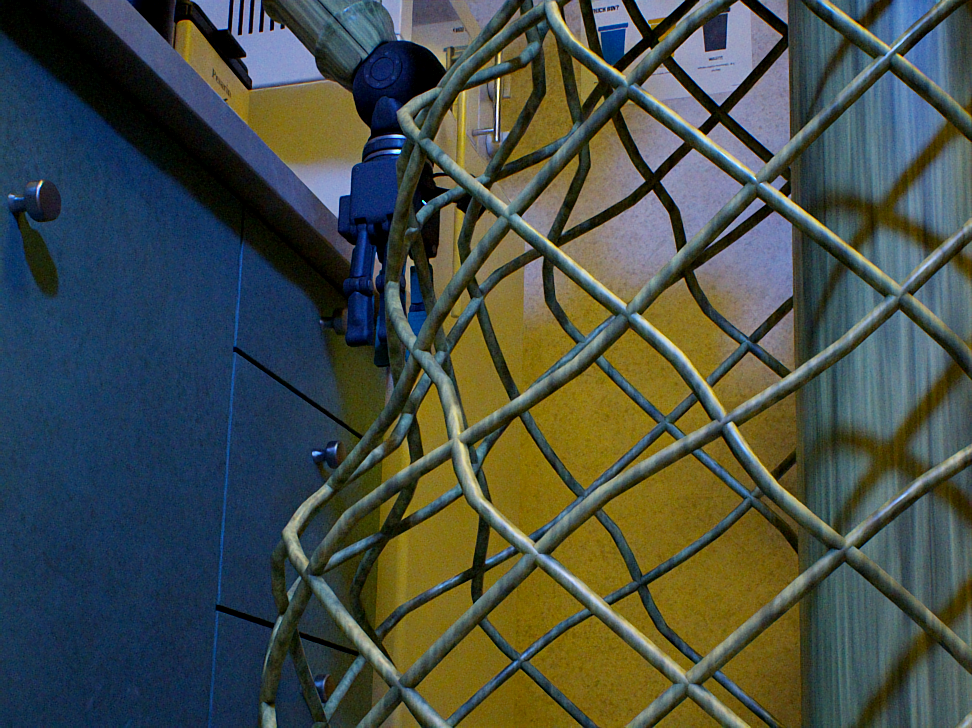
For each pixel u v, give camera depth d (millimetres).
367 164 1266
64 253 1129
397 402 809
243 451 1411
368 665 1699
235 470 1393
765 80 2476
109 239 1193
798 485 804
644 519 2374
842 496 747
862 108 783
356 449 829
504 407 737
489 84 2321
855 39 725
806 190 806
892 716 711
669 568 1125
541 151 1025
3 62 1063
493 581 2099
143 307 1241
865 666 721
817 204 792
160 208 1275
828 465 758
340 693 986
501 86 2239
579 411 2447
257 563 1431
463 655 1953
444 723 700
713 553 2329
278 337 1497
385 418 814
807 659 765
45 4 1098
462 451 735
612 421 2426
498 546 2130
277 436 1486
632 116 2535
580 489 1124
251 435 1429
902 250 758
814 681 751
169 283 1285
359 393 1705
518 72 2620
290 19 1354
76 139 1152
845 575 738
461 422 750
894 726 710
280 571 886
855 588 733
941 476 668
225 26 2024
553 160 761
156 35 1200
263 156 1388
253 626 1417
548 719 2350
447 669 1888
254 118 1953
